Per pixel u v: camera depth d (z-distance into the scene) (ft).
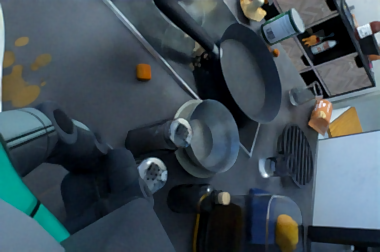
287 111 2.446
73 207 0.386
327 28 6.368
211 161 1.404
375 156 2.307
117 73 1.174
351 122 5.722
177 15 1.244
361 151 2.429
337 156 2.552
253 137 1.855
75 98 1.002
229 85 1.774
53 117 0.307
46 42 0.975
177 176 1.274
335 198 2.251
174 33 1.516
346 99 7.683
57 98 0.952
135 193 0.391
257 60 2.174
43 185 0.847
